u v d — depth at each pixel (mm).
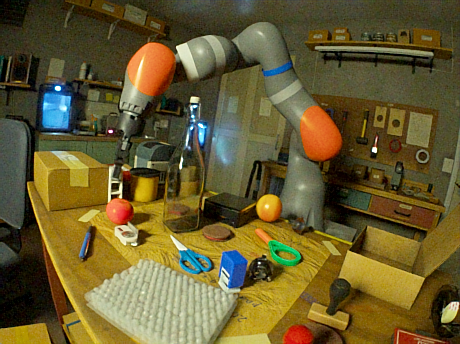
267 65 740
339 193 1600
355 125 2034
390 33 1641
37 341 479
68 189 487
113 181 574
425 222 1226
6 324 632
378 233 512
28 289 1018
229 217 591
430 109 1602
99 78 2246
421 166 1674
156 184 677
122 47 2350
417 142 1690
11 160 720
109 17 1987
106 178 567
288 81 764
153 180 660
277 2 2018
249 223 633
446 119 1535
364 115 1934
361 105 1988
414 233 1682
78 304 239
